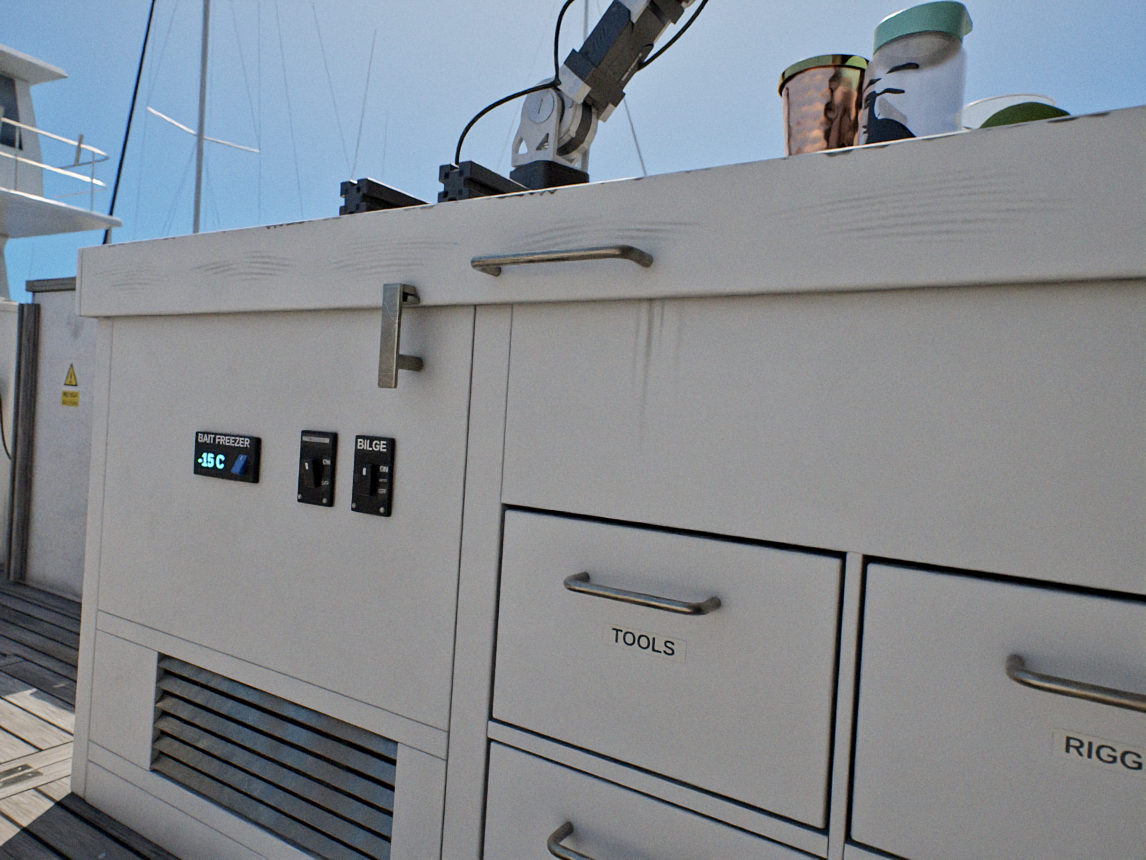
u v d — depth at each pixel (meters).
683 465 0.551
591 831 0.588
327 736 1.087
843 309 0.493
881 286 0.467
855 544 0.487
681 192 0.536
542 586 0.617
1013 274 0.428
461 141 0.887
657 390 0.563
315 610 0.761
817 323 0.502
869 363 0.484
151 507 0.921
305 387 0.776
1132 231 0.400
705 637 0.541
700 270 0.528
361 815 0.727
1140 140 0.400
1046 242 0.420
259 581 0.809
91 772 0.979
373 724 0.715
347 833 0.738
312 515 0.766
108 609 0.967
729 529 0.532
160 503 0.911
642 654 0.567
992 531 0.447
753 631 0.522
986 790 0.448
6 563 2.030
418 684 0.686
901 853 0.471
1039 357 0.436
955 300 0.459
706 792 0.543
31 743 1.142
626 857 0.572
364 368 0.730
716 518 0.537
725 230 0.518
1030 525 0.437
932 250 0.450
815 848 0.499
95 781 0.973
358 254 0.711
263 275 0.786
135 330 0.946
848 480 0.490
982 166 0.437
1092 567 0.421
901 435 0.474
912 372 0.471
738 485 0.529
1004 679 0.443
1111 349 0.419
